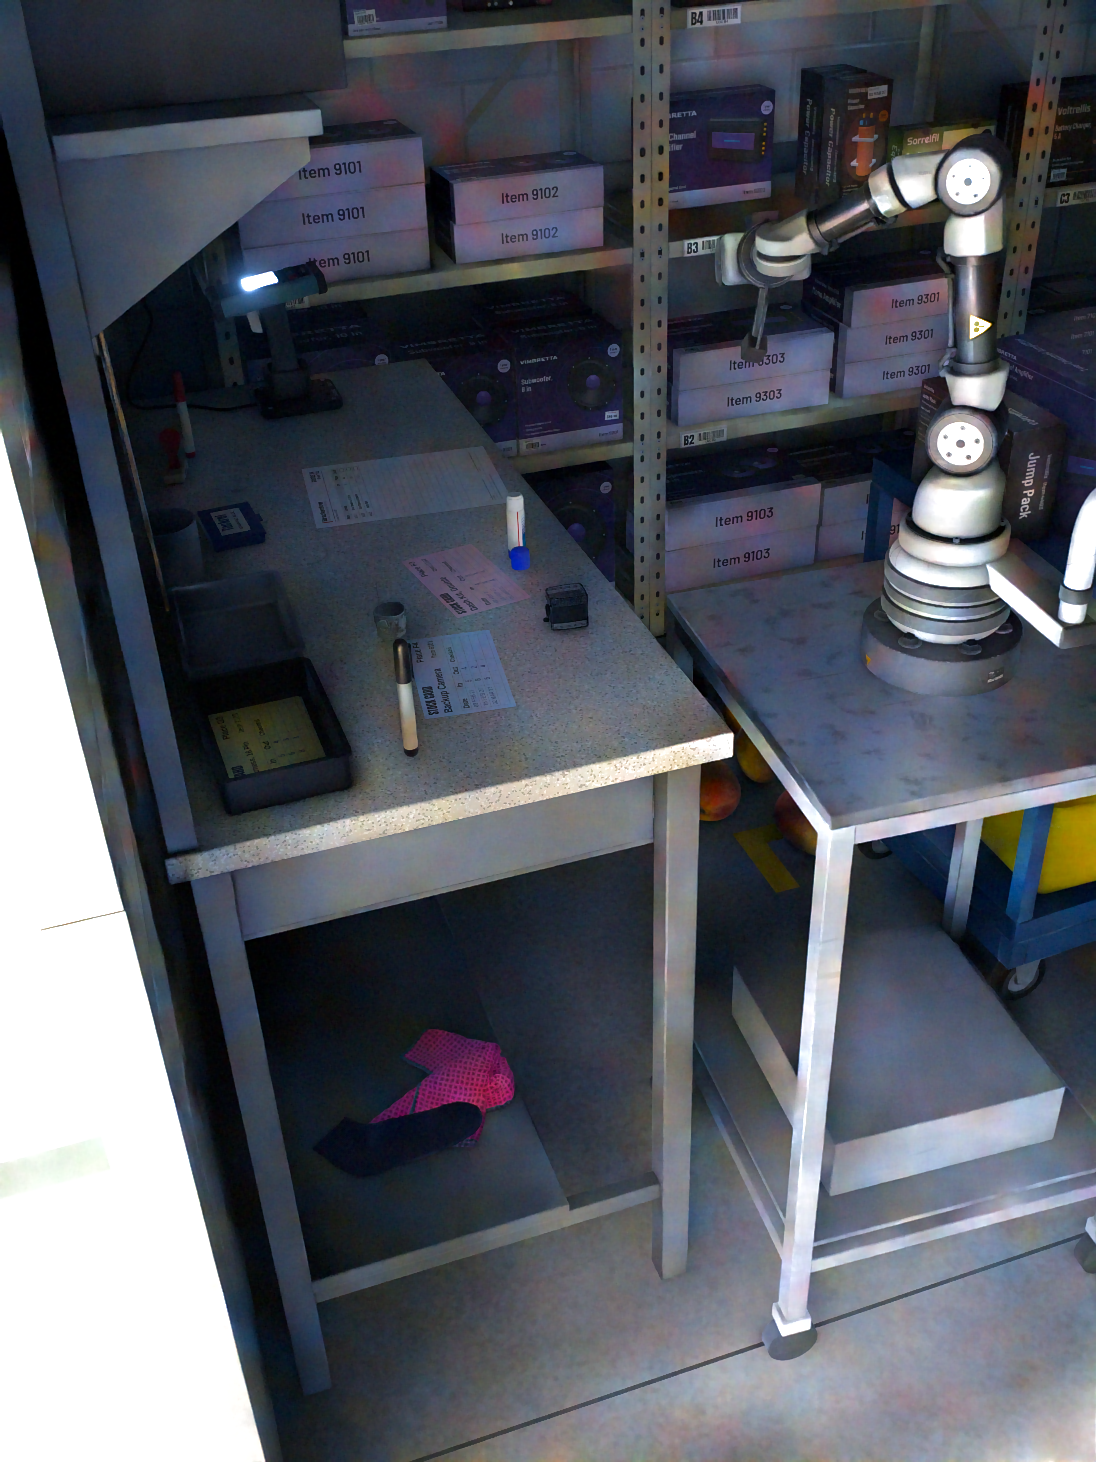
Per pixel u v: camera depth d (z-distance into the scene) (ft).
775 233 4.882
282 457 7.283
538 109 10.789
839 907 4.919
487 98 10.559
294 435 7.525
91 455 3.857
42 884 2.854
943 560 5.089
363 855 5.036
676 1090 6.017
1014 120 10.991
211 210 3.680
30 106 3.392
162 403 7.993
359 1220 6.156
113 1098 3.187
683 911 5.492
